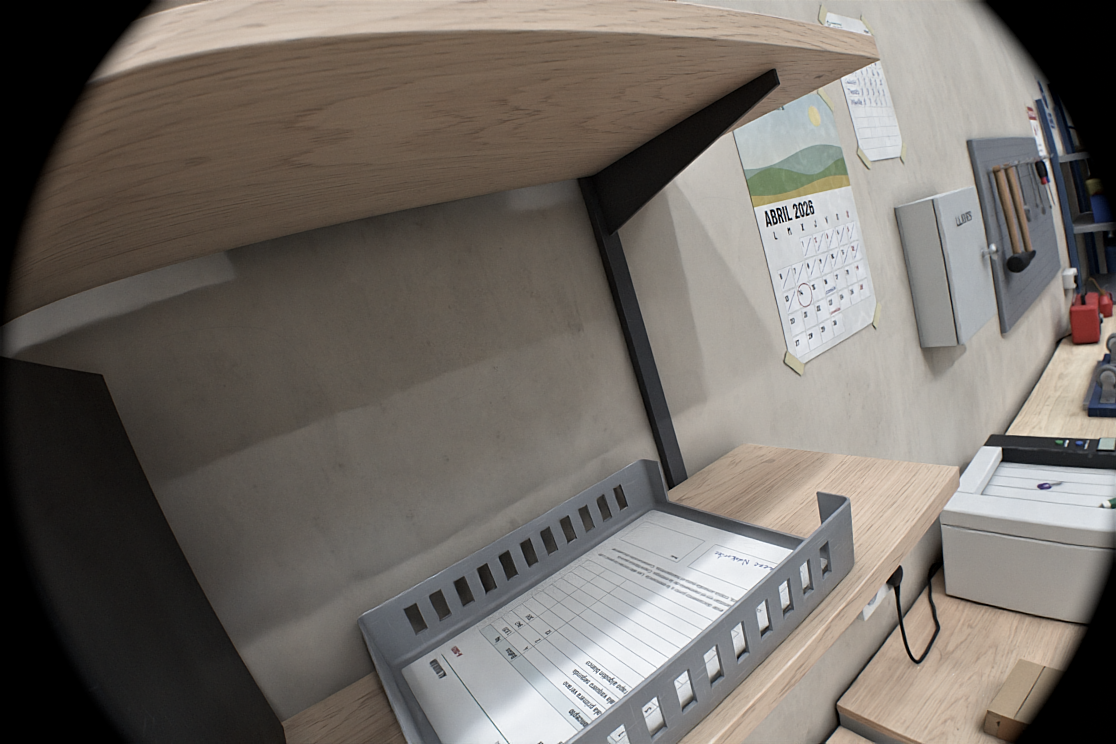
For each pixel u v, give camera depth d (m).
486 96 0.255
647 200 0.486
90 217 0.211
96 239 0.239
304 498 0.406
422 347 0.458
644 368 0.578
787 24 0.299
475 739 0.308
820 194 0.790
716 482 0.578
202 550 0.364
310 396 0.408
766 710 0.289
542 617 0.421
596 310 0.559
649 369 0.582
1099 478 0.835
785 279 0.737
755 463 0.594
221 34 0.142
